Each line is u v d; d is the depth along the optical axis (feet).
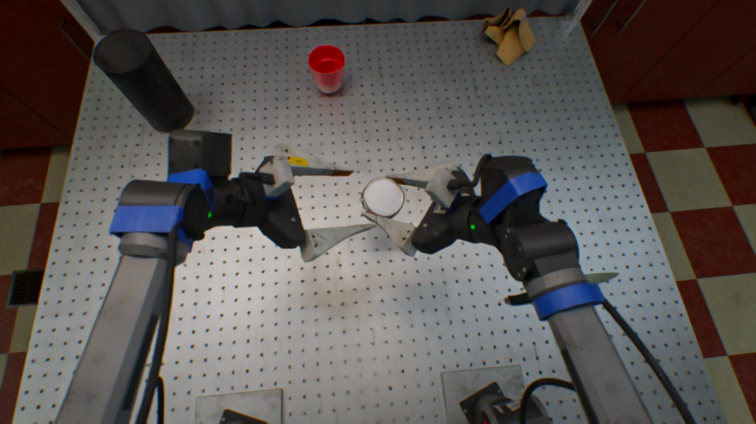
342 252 2.591
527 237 1.265
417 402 2.280
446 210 1.680
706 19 4.505
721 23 4.592
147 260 1.107
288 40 3.230
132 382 1.000
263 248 2.584
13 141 5.214
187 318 2.409
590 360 1.101
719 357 5.049
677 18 4.441
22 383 2.251
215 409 2.200
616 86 5.535
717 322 5.211
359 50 3.215
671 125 6.336
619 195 2.808
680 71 5.371
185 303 2.441
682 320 2.500
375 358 2.360
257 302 2.457
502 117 3.020
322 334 2.400
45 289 2.445
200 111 2.954
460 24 3.353
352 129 2.938
